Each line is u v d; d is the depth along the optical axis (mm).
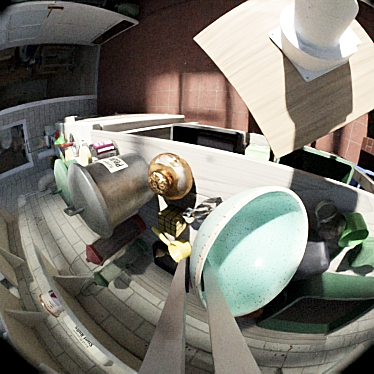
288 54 183
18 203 721
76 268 500
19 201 745
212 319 51
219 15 752
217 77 1000
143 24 1060
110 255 397
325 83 179
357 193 169
